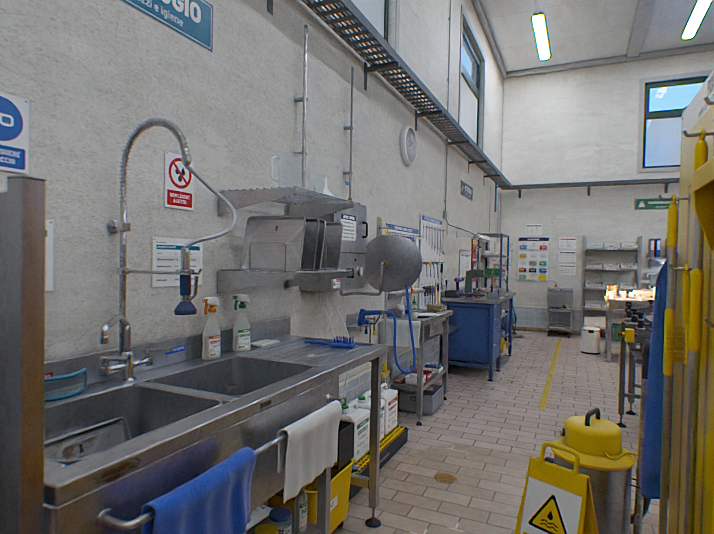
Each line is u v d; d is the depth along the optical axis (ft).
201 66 6.636
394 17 13.293
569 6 22.740
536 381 17.661
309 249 7.173
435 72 16.995
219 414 4.283
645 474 6.234
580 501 5.991
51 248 4.806
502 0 22.331
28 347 2.587
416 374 13.453
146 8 5.772
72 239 5.017
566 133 29.489
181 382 5.865
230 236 7.280
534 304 30.373
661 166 27.597
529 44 26.787
